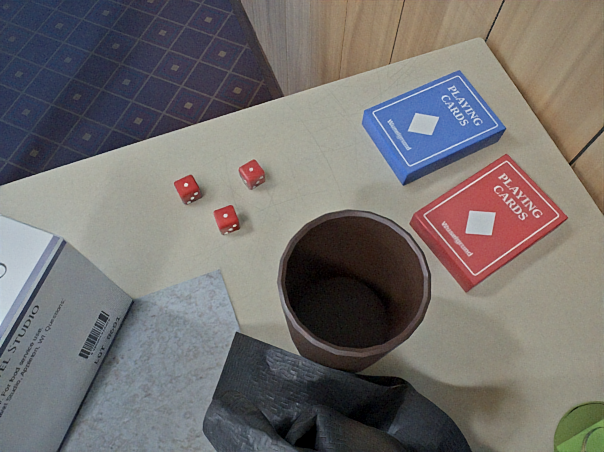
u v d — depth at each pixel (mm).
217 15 1691
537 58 404
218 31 1663
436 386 332
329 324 343
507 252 349
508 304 354
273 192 389
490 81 431
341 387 291
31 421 271
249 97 1557
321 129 412
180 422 323
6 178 1448
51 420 292
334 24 828
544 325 348
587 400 328
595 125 369
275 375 304
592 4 335
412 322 248
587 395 329
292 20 1064
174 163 400
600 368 336
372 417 314
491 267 345
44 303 248
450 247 350
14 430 258
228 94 1561
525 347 342
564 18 363
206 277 361
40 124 1521
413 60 440
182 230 377
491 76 433
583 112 376
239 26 1671
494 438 319
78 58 1621
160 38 1652
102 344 326
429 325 348
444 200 365
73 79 1587
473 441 319
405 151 381
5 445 254
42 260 241
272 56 1382
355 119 416
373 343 338
